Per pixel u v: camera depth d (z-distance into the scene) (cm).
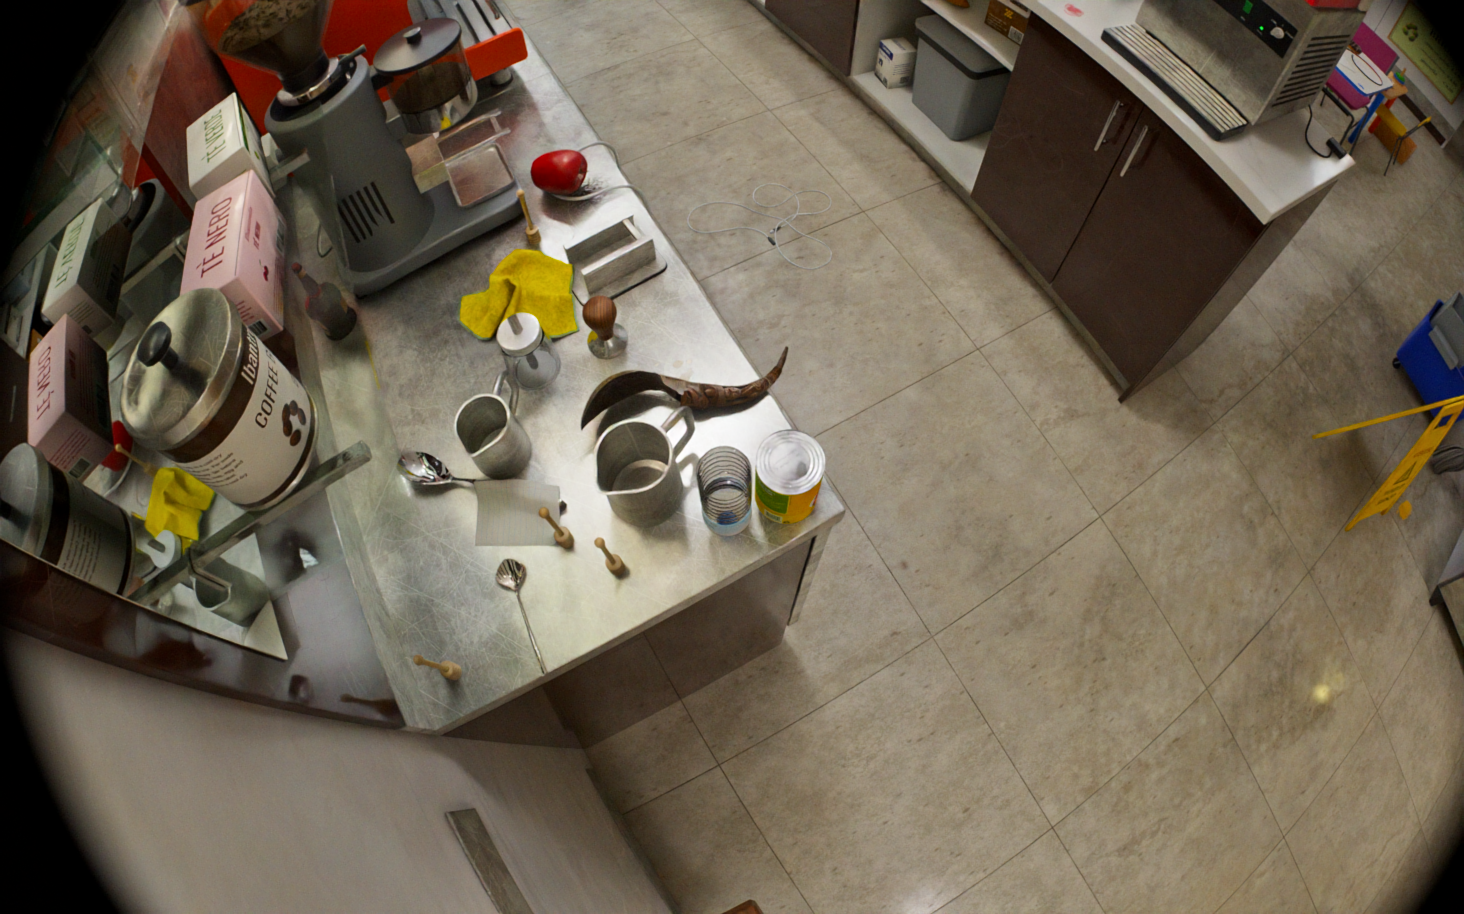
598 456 77.7
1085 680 165.2
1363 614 170.6
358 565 76.7
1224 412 198.3
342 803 47.1
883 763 157.1
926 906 142.5
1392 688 159.6
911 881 145.2
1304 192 116.4
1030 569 177.0
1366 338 217.1
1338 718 157.2
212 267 39.0
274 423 36.7
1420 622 168.5
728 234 216.9
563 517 85.3
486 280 99.4
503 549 83.4
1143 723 160.1
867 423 192.1
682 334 96.0
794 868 146.5
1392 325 222.1
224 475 34.8
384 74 73.4
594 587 82.1
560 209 105.1
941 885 144.7
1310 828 143.6
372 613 73.8
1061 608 172.8
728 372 93.9
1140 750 157.2
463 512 85.1
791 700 162.9
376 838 49.0
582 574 82.6
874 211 222.9
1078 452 190.7
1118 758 156.6
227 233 40.3
